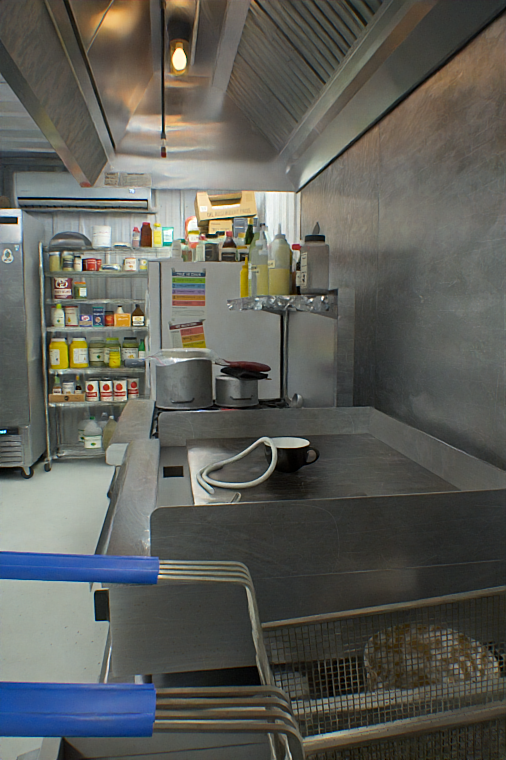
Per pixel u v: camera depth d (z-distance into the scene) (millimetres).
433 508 1040
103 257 5217
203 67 3057
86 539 3382
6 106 3736
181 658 1002
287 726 301
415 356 1771
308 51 2208
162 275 3332
